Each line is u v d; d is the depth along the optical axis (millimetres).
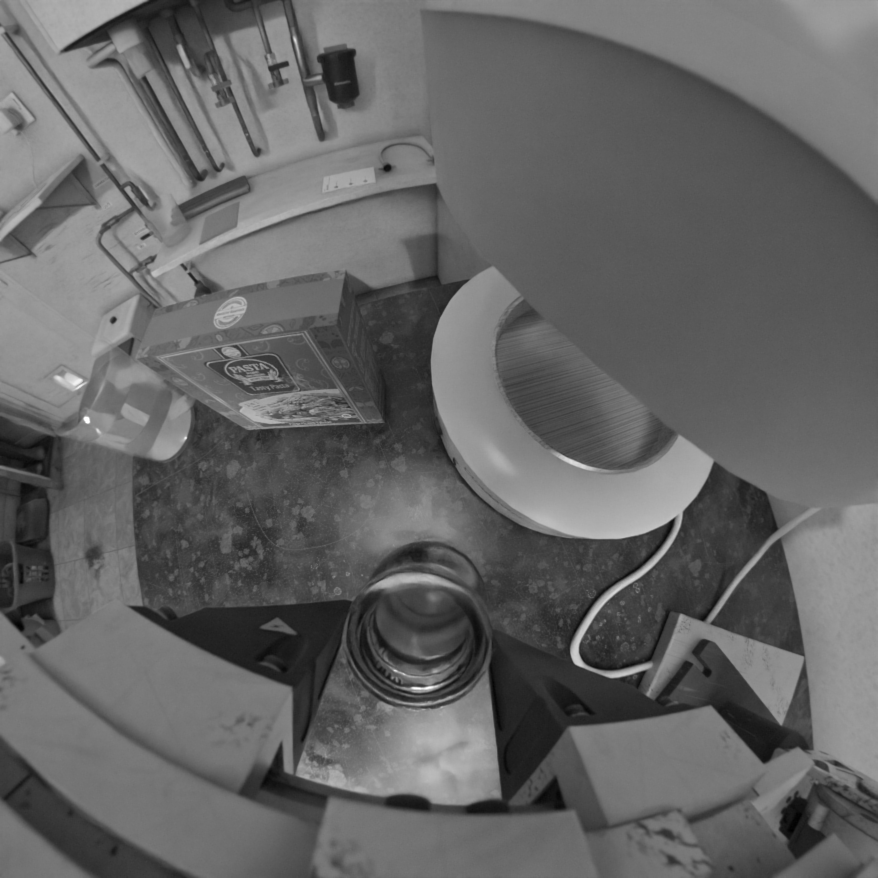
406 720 174
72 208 450
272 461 236
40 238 442
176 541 211
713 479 233
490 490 176
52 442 1136
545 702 52
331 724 170
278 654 53
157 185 570
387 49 480
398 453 240
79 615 848
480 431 181
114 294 795
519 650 84
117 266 656
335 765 157
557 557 215
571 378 218
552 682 63
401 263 1317
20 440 1032
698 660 167
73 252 559
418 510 226
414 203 1032
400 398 254
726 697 146
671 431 187
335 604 92
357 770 156
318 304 130
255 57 391
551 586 208
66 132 281
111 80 256
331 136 688
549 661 76
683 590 202
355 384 181
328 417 229
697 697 149
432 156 661
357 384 181
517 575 211
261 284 135
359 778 154
